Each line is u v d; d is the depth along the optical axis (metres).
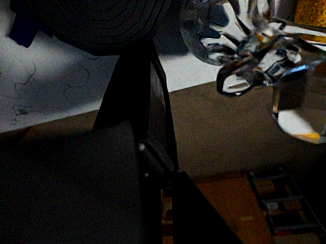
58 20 0.126
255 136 1.868
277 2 0.178
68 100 0.256
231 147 2.002
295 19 0.182
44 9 0.121
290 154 2.196
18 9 0.162
